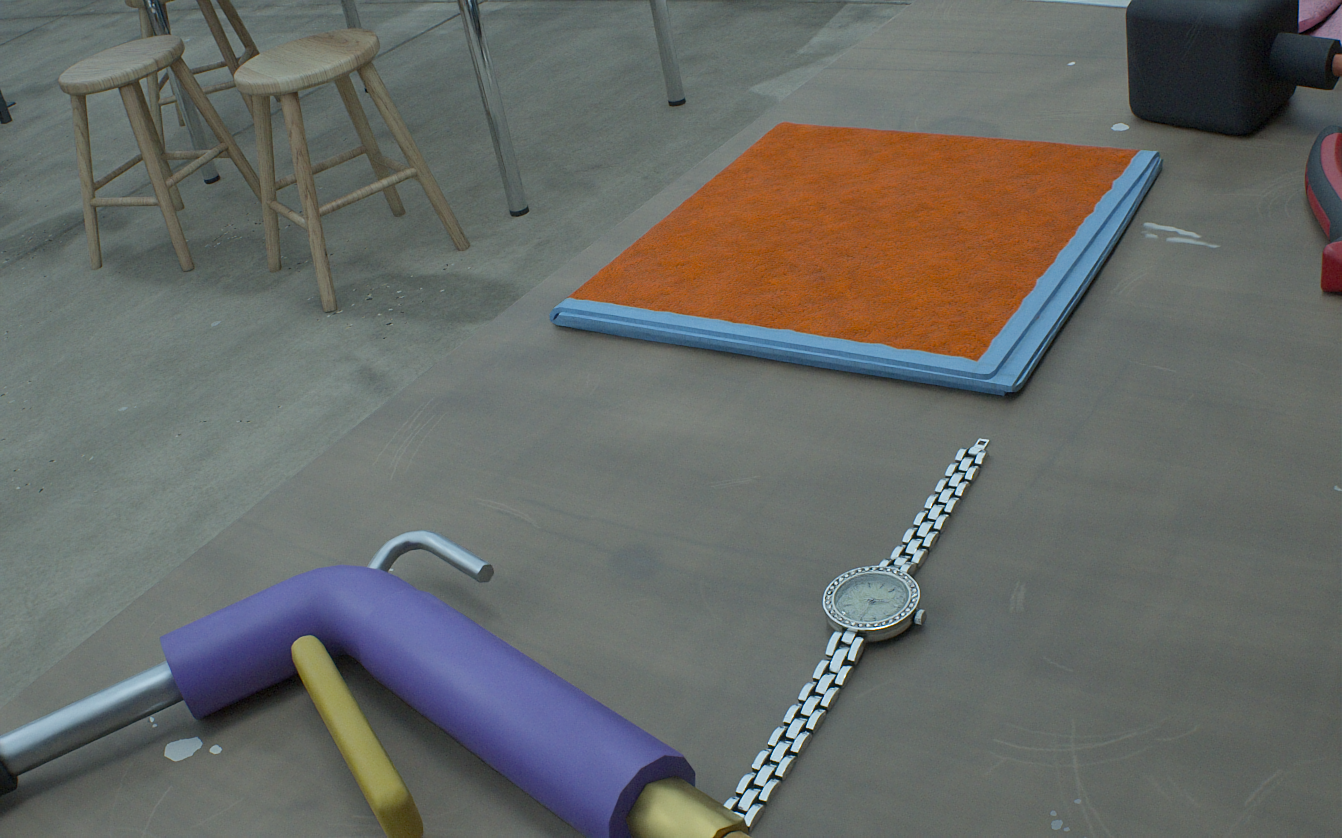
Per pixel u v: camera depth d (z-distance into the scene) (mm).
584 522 422
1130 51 576
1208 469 384
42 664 1918
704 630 371
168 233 3288
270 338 2671
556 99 3535
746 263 527
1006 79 663
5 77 5213
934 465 412
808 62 3417
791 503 410
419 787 341
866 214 543
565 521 425
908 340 457
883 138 603
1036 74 662
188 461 2329
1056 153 558
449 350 2481
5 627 2014
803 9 3803
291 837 334
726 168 608
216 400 2497
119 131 4154
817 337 470
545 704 318
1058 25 717
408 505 449
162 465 2335
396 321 2622
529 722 316
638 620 379
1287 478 374
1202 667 322
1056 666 333
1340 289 443
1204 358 431
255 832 337
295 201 3287
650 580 393
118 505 2252
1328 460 376
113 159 3914
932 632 352
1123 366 436
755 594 379
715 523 409
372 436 490
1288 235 486
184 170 3055
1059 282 471
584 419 472
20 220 3632
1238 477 379
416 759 349
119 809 352
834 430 438
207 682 365
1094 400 424
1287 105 582
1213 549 356
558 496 437
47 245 3410
